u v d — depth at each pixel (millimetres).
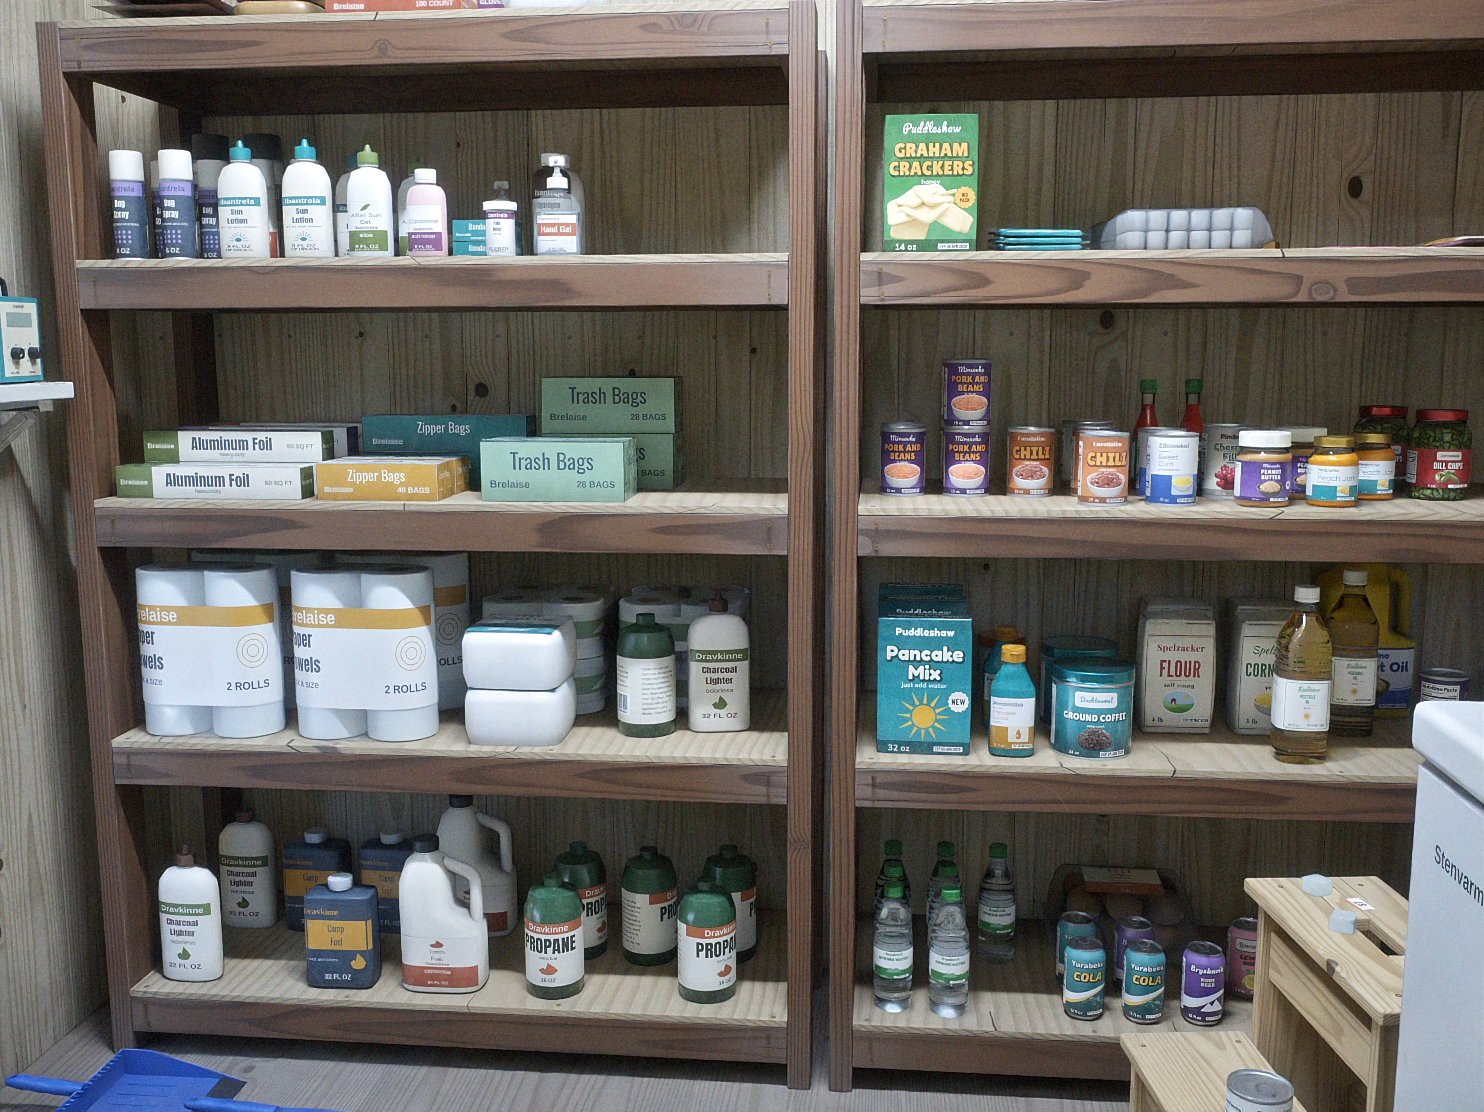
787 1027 2282
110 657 2323
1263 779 2141
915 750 2232
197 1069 2330
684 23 2057
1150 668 2329
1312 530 2075
